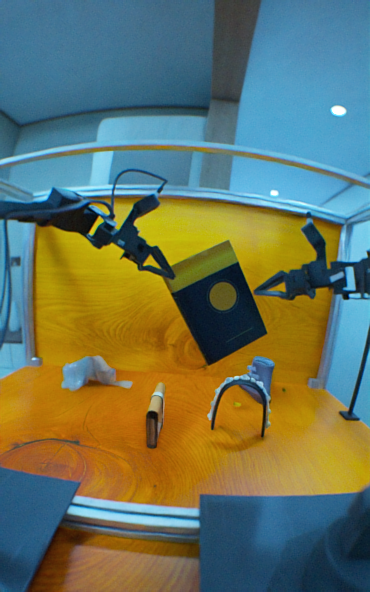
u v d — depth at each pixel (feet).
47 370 3.402
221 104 2.706
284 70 2.474
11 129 3.277
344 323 7.306
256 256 3.307
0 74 1.784
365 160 4.817
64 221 1.189
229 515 1.269
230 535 1.146
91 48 1.856
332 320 3.532
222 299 1.854
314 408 3.133
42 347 3.530
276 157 1.891
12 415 2.135
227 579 0.921
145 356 3.694
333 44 1.688
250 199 2.926
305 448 2.244
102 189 2.752
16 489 1.163
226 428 2.461
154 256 1.700
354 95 2.677
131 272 3.281
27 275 3.033
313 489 1.728
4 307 5.031
